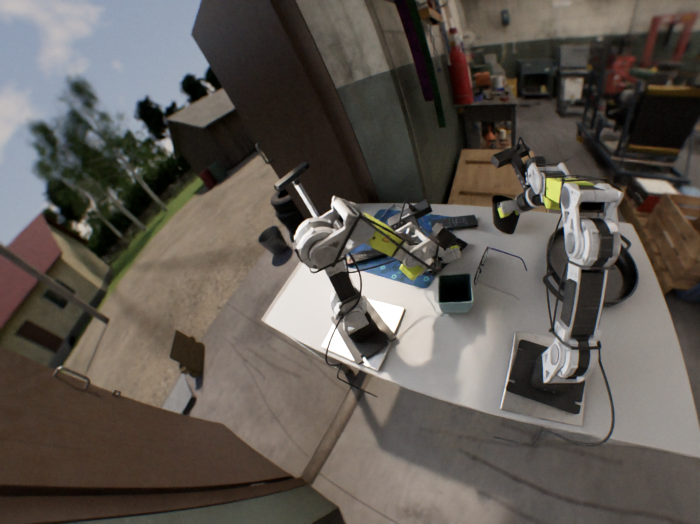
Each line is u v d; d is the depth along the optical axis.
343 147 0.940
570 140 1.972
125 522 0.207
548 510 0.445
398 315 0.598
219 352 1.872
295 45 0.591
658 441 0.147
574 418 0.257
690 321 0.502
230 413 1.388
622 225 0.434
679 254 0.561
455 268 0.634
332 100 0.722
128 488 0.299
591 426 0.235
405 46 0.615
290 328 0.722
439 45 1.030
